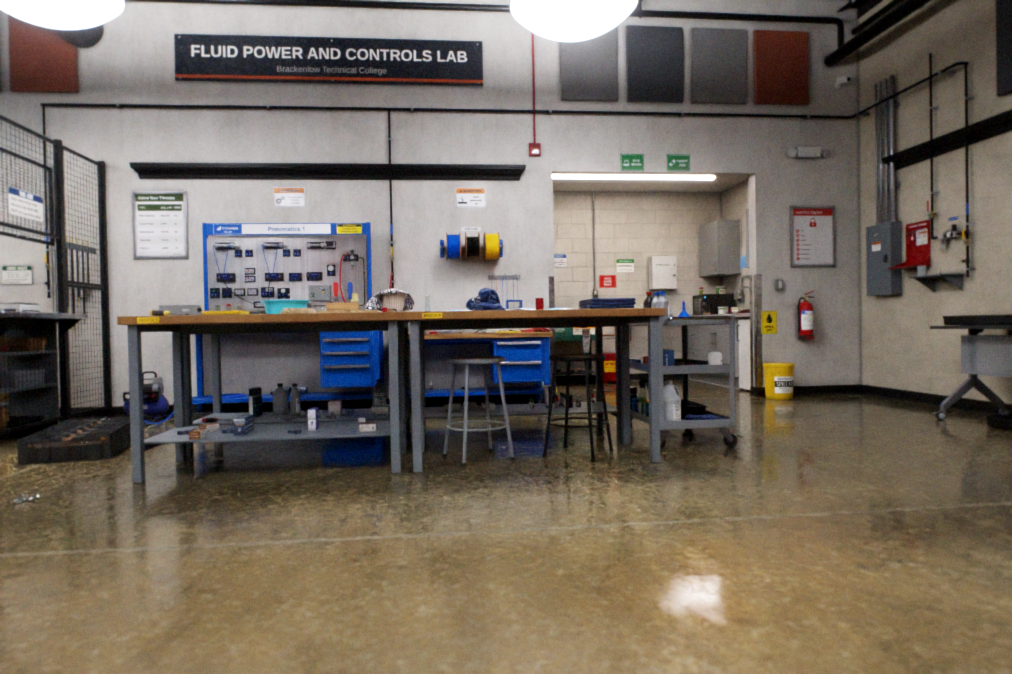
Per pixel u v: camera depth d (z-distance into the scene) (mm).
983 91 5378
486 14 6545
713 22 6797
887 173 6496
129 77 6196
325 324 4109
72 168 6157
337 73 6376
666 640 1637
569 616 1784
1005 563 2096
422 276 6526
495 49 6561
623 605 1847
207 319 3438
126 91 6196
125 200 6213
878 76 6657
